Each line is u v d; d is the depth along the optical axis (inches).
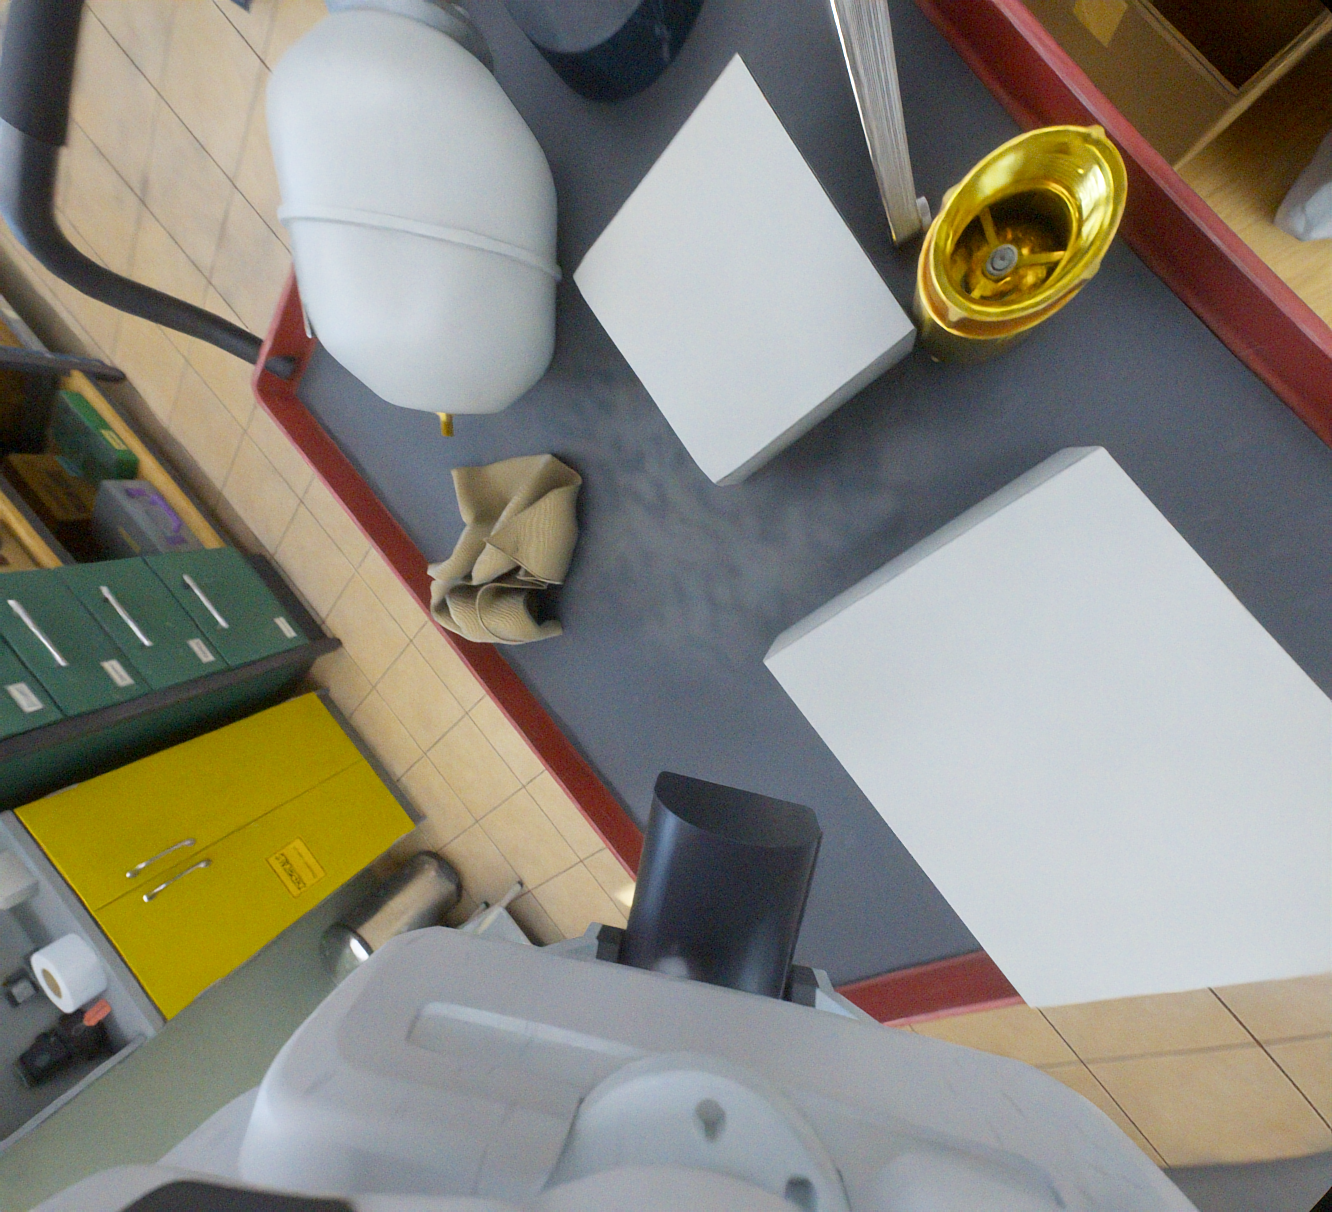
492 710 63.90
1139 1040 43.30
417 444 16.82
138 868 52.32
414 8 9.25
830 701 11.43
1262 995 39.12
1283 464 9.19
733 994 6.14
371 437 17.54
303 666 74.71
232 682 60.55
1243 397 9.16
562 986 5.81
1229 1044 40.82
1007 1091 5.34
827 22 10.10
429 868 73.92
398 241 9.41
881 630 10.60
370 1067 4.38
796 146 9.10
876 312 9.01
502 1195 3.75
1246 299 8.36
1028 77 8.81
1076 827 10.11
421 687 68.16
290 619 69.56
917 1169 3.73
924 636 10.29
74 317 76.22
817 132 10.53
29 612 52.63
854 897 14.68
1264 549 9.54
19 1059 49.10
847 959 15.31
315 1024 4.83
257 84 53.64
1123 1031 43.60
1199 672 8.76
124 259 68.64
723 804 7.53
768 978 7.11
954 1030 49.71
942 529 11.11
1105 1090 45.53
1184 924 9.84
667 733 15.81
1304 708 8.43
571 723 17.27
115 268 69.81
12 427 77.27
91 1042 52.62
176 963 51.28
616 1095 4.08
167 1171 2.91
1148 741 9.28
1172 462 9.69
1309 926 9.14
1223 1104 42.11
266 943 55.87
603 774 17.29
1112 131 8.19
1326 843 8.76
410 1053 4.59
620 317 10.83
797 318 9.51
